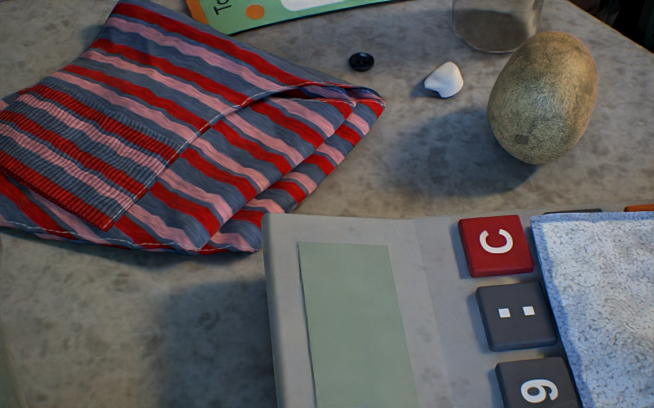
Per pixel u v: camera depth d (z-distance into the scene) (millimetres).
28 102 388
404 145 386
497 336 294
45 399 308
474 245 318
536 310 301
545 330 296
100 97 388
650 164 382
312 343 286
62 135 374
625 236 318
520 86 350
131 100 384
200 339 324
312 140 369
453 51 425
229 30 428
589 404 278
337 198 367
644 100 406
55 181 359
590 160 382
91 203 351
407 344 294
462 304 306
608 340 286
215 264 345
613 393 278
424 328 299
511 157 383
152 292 337
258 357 320
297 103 380
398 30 434
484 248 317
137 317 330
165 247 339
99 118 380
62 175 361
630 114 401
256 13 434
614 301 297
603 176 377
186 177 359
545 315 300
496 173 377
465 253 318
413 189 371
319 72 401
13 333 324
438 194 369
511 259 314
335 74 413
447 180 374
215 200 345
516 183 374
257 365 318
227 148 369
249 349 322
